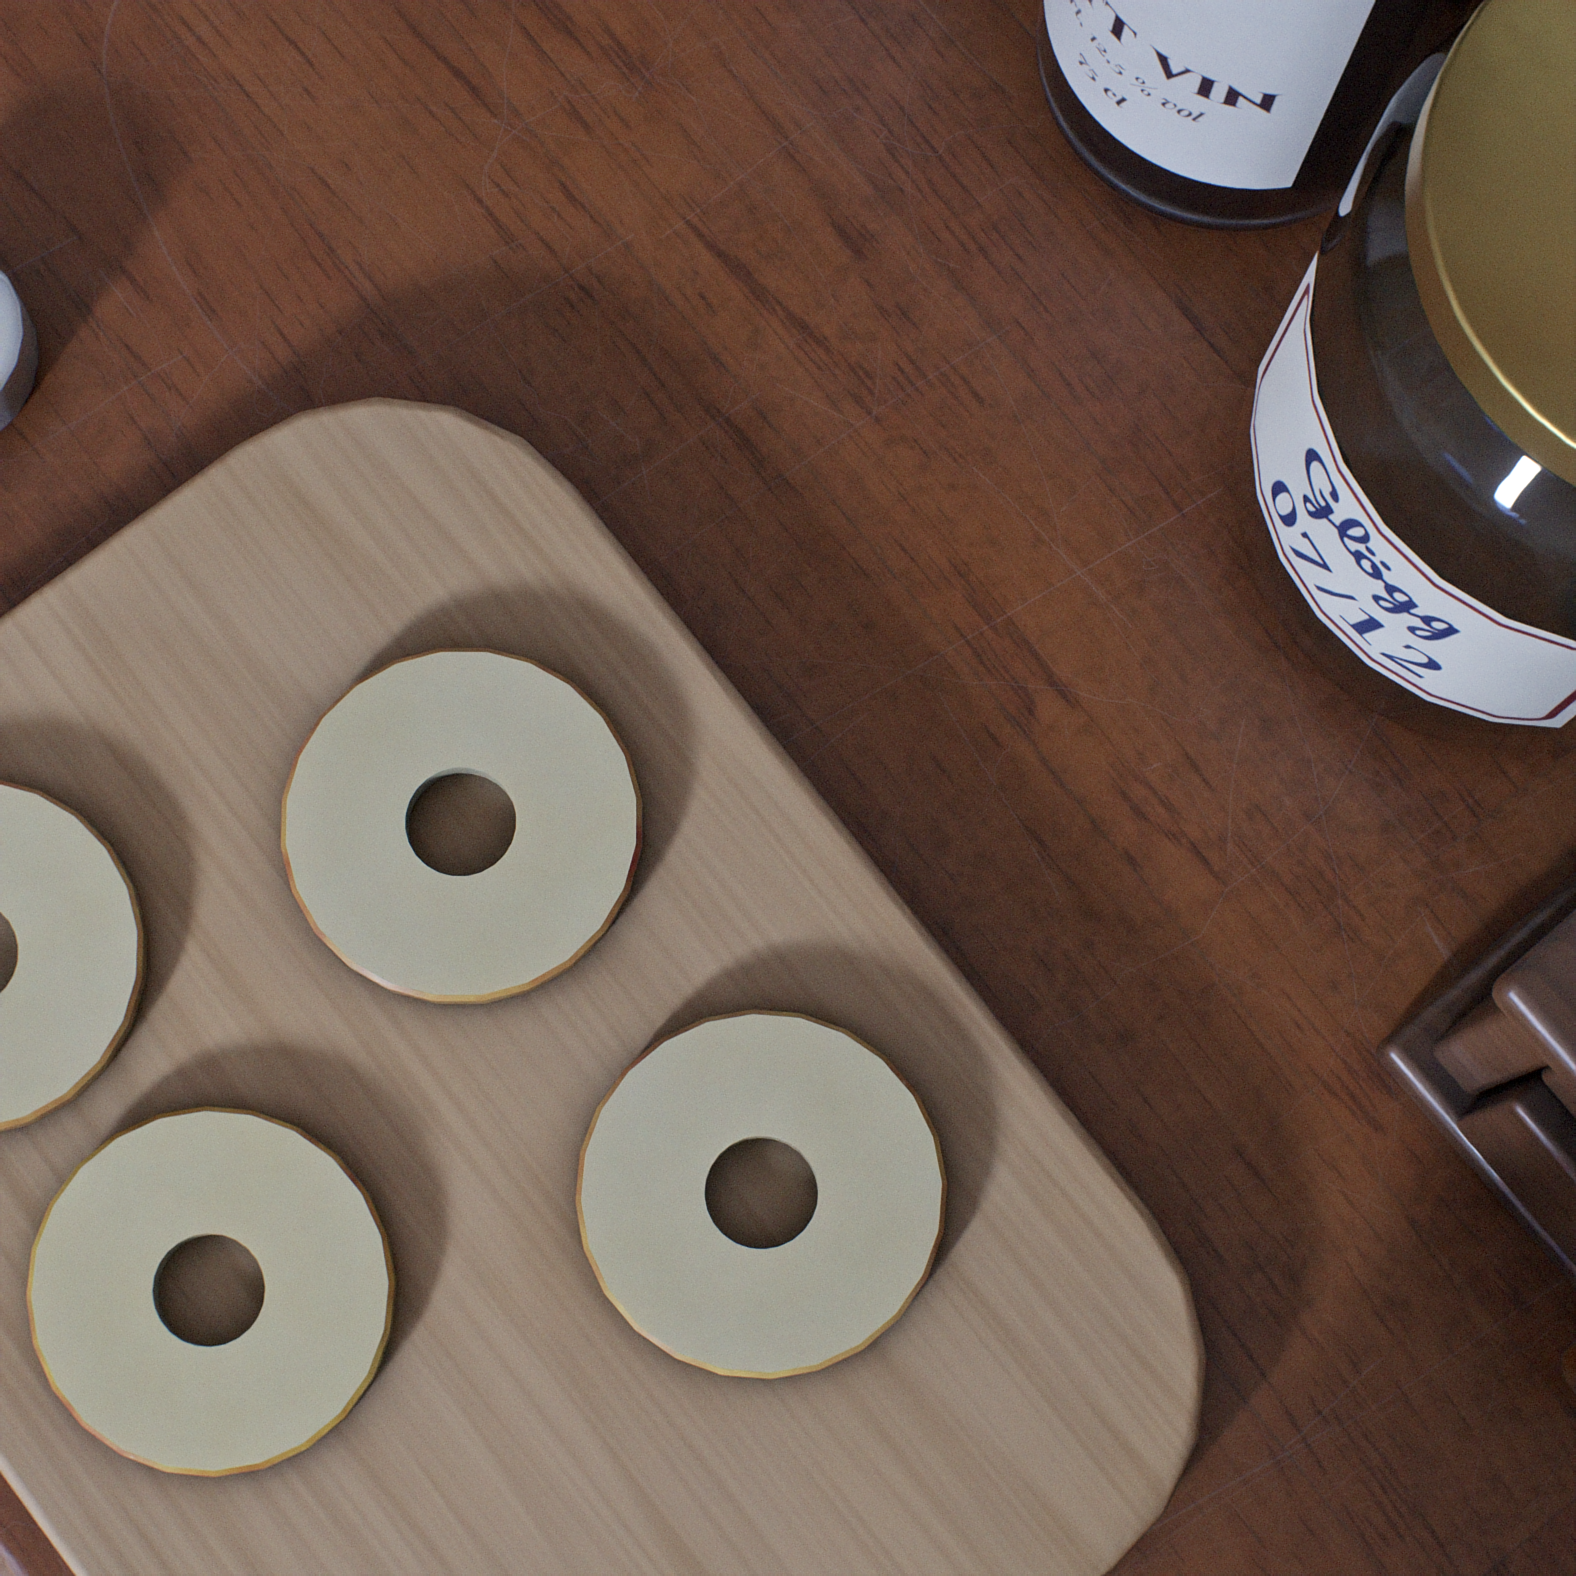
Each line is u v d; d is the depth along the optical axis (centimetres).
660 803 55.8
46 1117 54.7
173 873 55.5
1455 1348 55.4
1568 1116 50.7
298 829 55.1
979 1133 54.7
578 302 59.2
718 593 58.1
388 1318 53.5
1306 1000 56.6
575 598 56.6
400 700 55.6
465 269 59.3
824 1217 53.8
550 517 56.9
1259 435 54.8
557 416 58.7
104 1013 54.4
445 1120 54.7
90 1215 53.7
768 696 57.7
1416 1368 55.3
